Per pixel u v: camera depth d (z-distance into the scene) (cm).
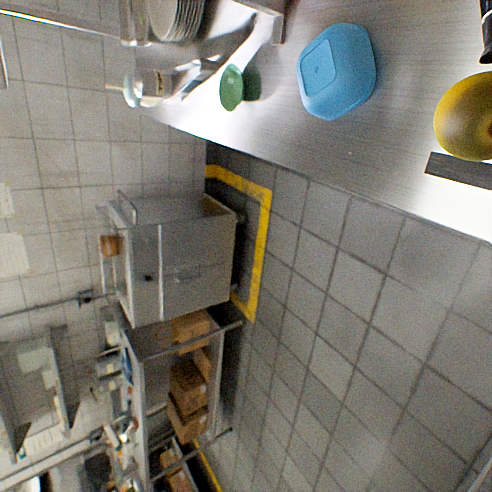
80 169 193.1
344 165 40.7
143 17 74.1
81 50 170.4
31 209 185.4
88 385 260.2
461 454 127.6
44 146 177.2
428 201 32.8
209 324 254.0
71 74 171.8
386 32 33.6
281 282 206.9
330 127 41.6
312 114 40.3
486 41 24.4
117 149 201.8
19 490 571.1
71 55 168.6
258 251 222.9
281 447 240.1
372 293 150.2
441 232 120.1
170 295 204.1
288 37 45.1
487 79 21.7
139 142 208.6
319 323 183.6
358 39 34.0
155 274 192.8
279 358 222.9
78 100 178.5
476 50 27.5
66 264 210.5
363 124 37.5
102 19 170.7
